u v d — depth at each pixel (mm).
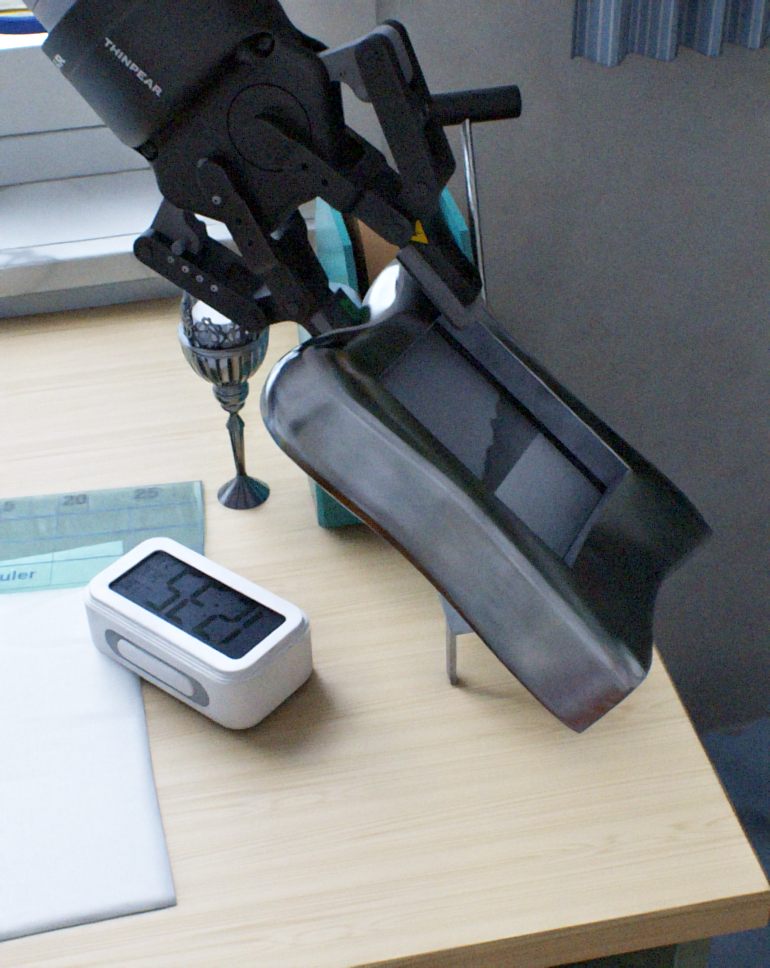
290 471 1015
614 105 1206
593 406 1399
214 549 951
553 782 784
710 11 1080
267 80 493
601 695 482
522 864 743
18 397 1103
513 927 713
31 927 724
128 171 1365
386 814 772
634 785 780
